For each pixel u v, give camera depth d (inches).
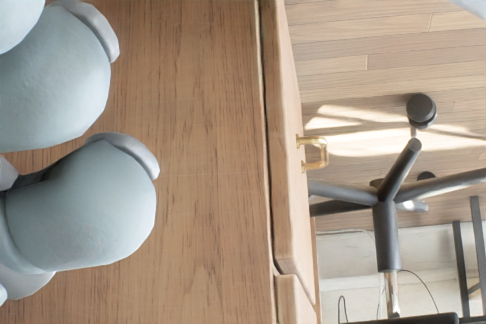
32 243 3.32
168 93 22.98
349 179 66.15
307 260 30.34
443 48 39.69
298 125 33.34
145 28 23.92
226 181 21.73
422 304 88.15
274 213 21.76
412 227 90.84
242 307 20.41
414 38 38.35
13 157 23.04
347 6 34.67
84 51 2.87
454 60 41.34
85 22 3.04
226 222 21.31
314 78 43.15
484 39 38.67
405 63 41.54
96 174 3.24
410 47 39.45
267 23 23.94
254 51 23.05
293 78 32.38
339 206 58.96
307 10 34.92
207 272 20.89
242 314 20.34
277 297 20.93
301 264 24.65
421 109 45.69
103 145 3.41
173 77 23.15
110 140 3.46
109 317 20.83
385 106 48.28
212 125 22.40
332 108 48.20
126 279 21.15
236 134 22.19
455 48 39.73
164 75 23.22
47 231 3.25
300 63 40.96
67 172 3.26
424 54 40.40
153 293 20.90
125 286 21.08
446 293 88.15
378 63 41.41
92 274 21.35
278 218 21.70
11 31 2.26
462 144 57.50
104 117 23.03
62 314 21.06
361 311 88.99
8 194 3.36
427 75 43.39
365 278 89.65
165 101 22.90
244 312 20.35
